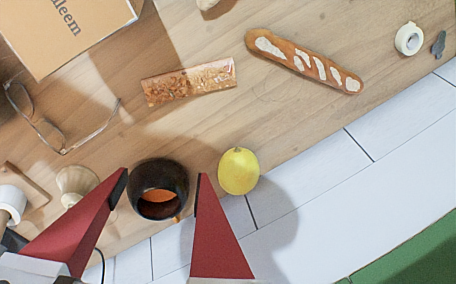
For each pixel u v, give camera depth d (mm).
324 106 532
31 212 499
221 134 516
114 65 401
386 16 448
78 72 393
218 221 134
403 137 506
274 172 612
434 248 350
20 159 447
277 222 528
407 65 519
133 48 394
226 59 432
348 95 529
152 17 376
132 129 469
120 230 603
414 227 394
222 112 491
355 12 434
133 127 468
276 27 424
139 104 447
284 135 550
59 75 387
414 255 360
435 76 553
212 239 122
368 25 452
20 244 543
